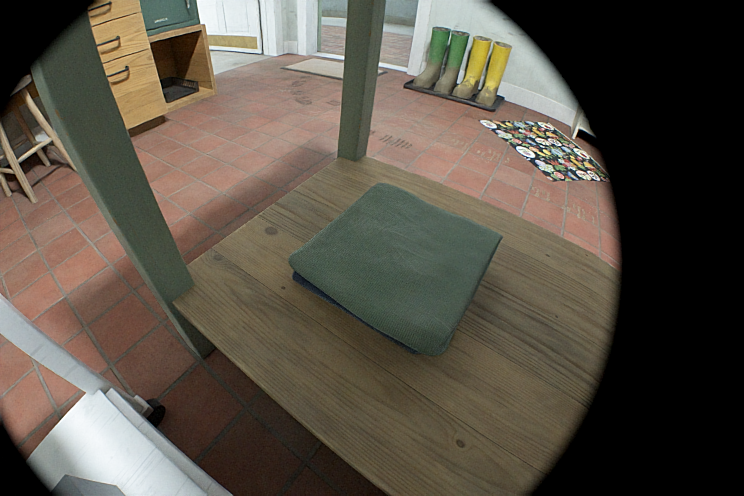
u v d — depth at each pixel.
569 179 1.088
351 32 0.546
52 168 1.286
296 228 0.581
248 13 2.368
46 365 0.292
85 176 0.295
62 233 0.944
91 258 0.855
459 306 0.383
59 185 1.168
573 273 0.479
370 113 0.684
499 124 1.440
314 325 0.434
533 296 0.451
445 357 0.392
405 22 4.081
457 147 1.251
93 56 0.228
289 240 0.558
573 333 0.399
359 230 0.501
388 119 1.460
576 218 0.916
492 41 1.565
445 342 0.363
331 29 3.660
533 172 1.116
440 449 0.316
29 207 1.072
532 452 0.299
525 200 0.984
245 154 1.244
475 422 0.332
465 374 0.374
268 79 2.005
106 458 0.317
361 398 0.362
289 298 0.468
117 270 0.818
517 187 1.040
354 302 0.404
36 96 1.320
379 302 0.405
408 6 3.887
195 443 0.519
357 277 0.437
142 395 0.580
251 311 0.454
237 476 0.482
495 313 0.434
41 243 0.915
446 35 1.620
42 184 1.189
